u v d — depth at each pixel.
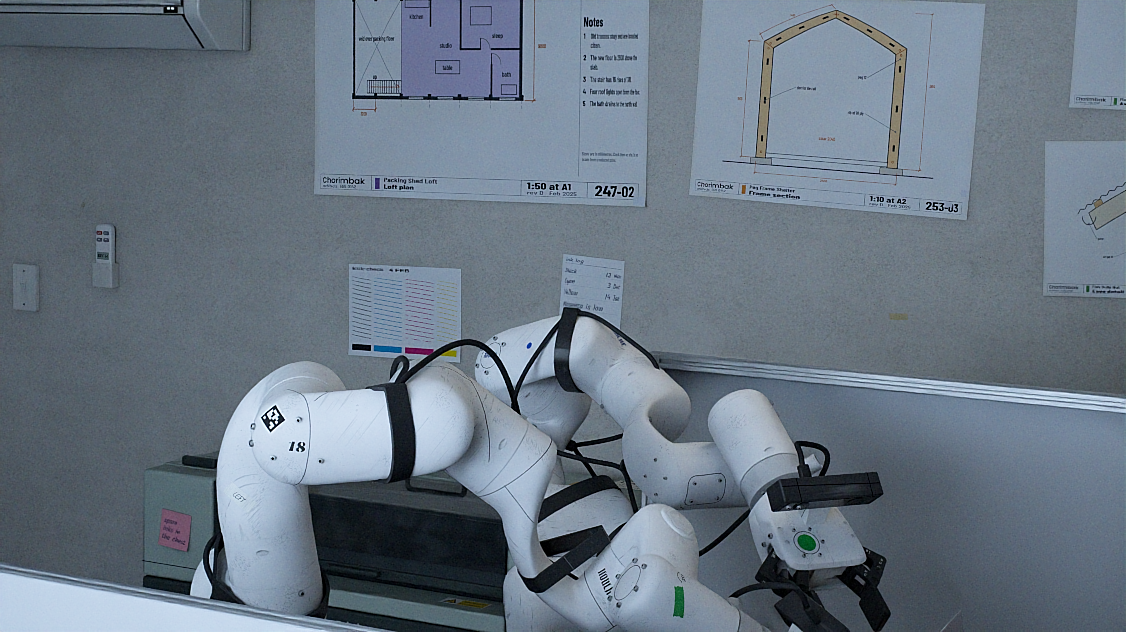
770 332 4.187
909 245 4.034
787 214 4.146
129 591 1.445
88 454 5.059
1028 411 2.561
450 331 4.538
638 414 2.321
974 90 3.943
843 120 4.070
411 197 4.549
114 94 4.917
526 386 2.502
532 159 4.401
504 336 2.512
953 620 1.956
